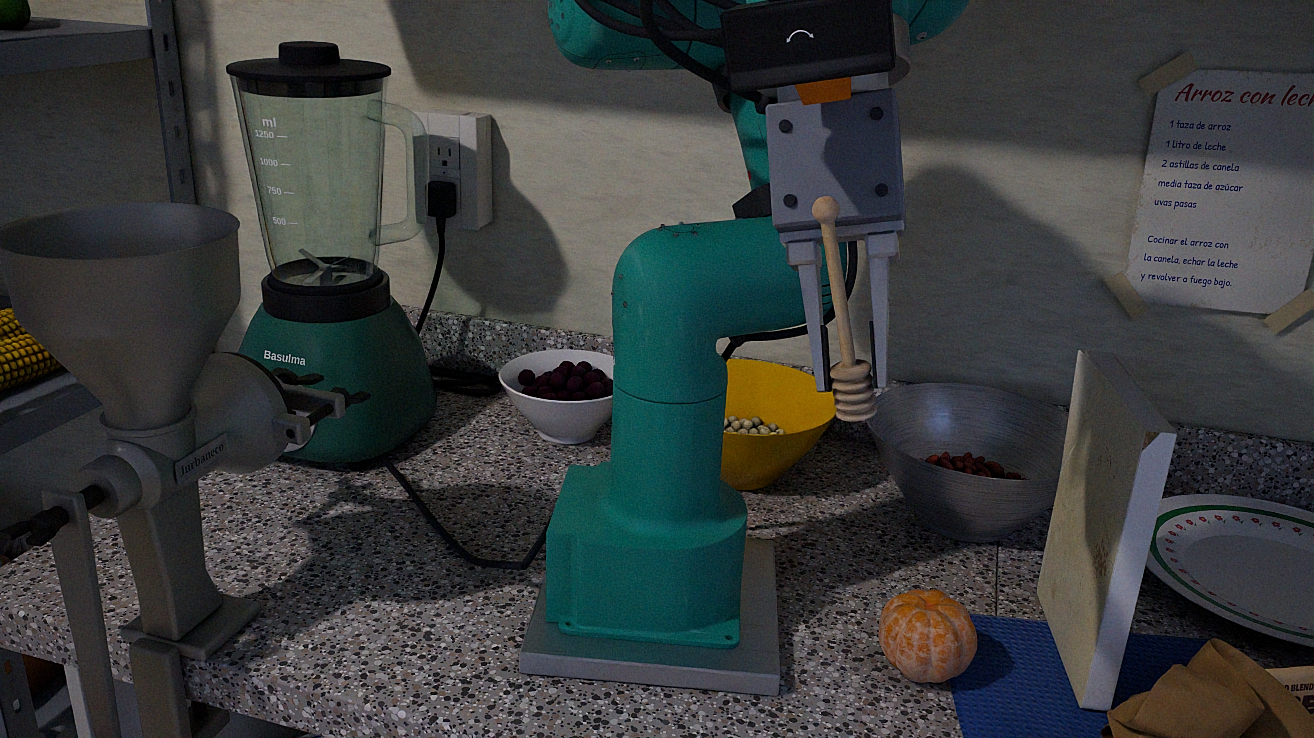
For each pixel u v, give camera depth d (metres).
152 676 0.731
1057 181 0.981
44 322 0.605
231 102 1.216
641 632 0.748
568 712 0.703
